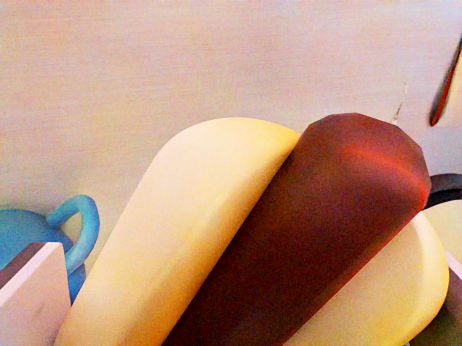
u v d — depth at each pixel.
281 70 0.394
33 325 0.102
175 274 0.086
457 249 0.488
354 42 0.397
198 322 0.097
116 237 0.096
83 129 0.375
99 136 0.384
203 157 0.079
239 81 0.389
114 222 0.447
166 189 0.081
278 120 0.427
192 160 0.080
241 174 0.076
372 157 0.071
